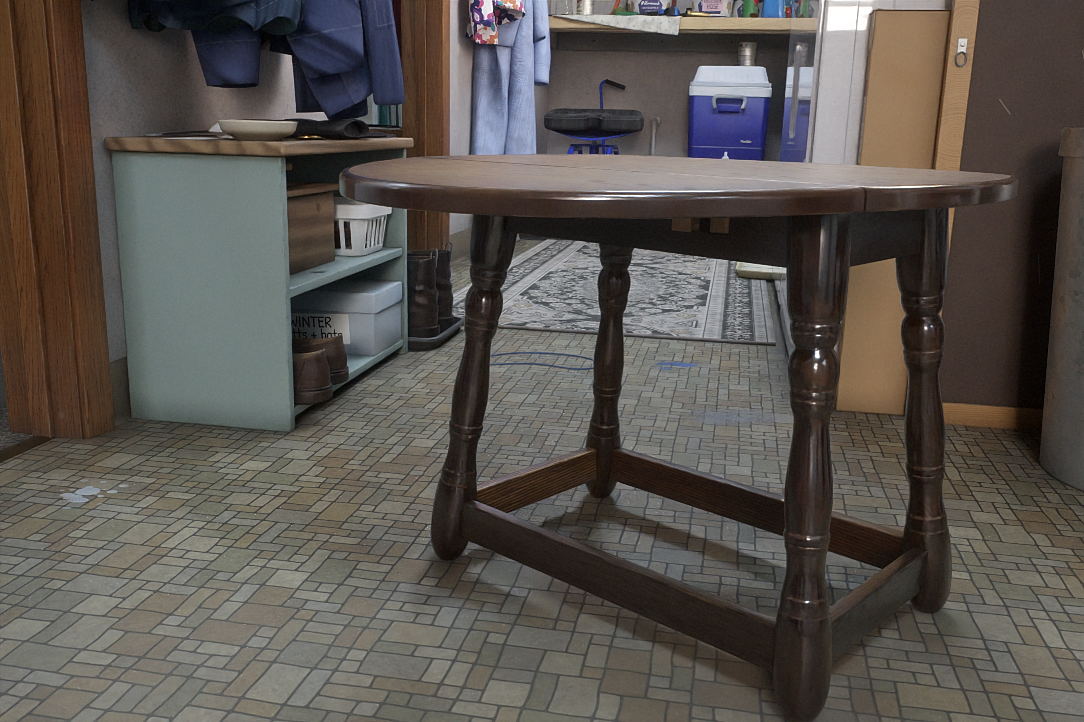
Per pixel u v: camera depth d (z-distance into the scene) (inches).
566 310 102.63
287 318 59.82
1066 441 55.65
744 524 49.15
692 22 166.54
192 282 60.34
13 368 58.97
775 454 59.77
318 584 41.69
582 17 169.24
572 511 50.21
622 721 32.71
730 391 73.67
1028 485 55.65
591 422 50.69
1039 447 62.44
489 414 66.33
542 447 59.92
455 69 130.32
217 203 58.85
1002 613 40.75
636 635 38.22
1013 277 64.21
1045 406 58.17
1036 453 61.25
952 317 65.49
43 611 38.85
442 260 88.39
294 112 84.29
